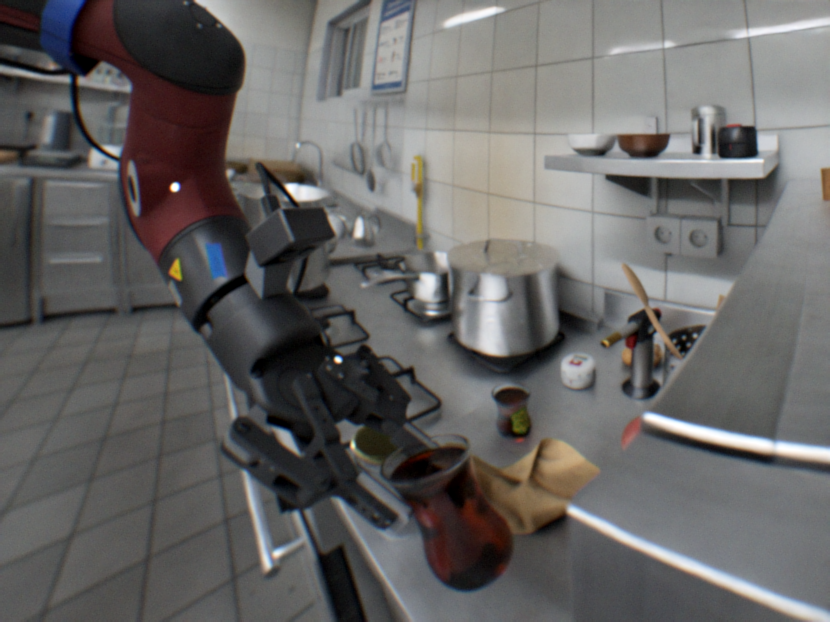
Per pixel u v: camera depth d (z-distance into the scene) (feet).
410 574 0.396
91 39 0.294
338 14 7.635
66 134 2.958
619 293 2.504
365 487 0.292
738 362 0.370
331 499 0.634
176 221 0.434
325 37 8.071
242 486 1.307
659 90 2.714
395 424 0.477
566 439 1.200
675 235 2.262
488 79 3.831
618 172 1.903
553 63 3.351
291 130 8.265
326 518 0.575
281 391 0.357
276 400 0.333
